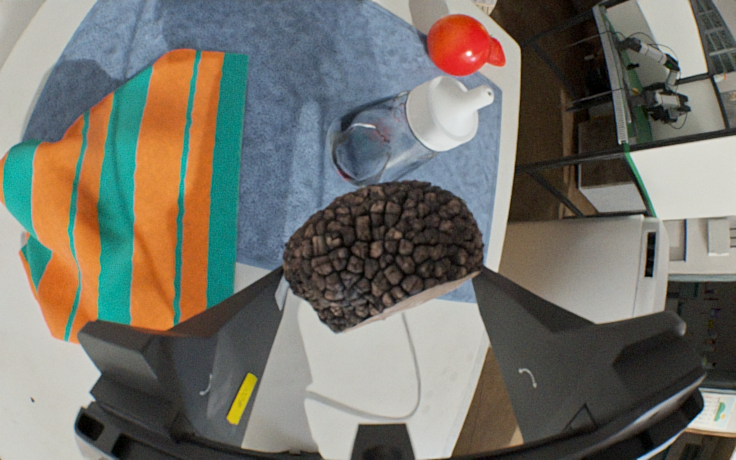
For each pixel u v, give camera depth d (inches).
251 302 3.58
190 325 2.86
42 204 3.90
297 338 8.63
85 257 4.80
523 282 55.72
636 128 45.48
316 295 3.87
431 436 11.03
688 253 66.74
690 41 41.70
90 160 5.10
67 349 4.83
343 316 4.38
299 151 8.90
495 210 13.55
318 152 9.21
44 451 3.01
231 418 2.81
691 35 39.88
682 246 69.67
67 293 4.91
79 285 5.15
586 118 109.20
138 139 5.97
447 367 11.60
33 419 3.23
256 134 8.25
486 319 4.21
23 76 4.06
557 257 50.80
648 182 46.15
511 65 15.61
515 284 3.86
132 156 5.91
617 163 78.96
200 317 3.05
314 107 9.21
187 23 7.08
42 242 4.29
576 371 2.20
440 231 3.84
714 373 52.03
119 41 5.93
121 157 5.76
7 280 3.82
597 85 112.50
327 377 8.98
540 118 84.48
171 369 2.05
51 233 4.23
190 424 2.12
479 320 12.67
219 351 2.82
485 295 4.25
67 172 4.37
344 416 9.13
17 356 3.56
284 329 8.45
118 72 6.02
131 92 6.12
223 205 7.64
